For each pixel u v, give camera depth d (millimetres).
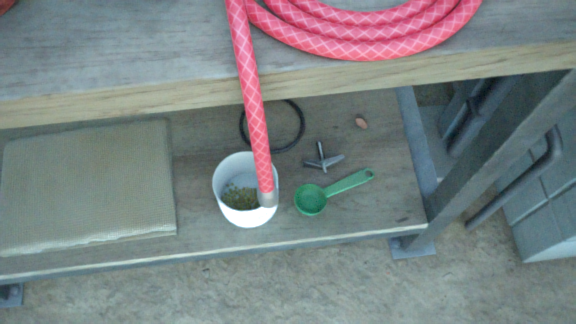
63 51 303
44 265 770
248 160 781
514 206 966
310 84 316
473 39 306
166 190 813
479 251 980
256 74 289
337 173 834
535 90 455
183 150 853
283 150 845
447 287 951
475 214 949
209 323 924
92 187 812
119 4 318
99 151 840
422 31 295
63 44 305
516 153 554
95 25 311
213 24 311
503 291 947
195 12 315
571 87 426
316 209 801
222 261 973
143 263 799
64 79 294
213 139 861
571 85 422
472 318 927
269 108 887
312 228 794
